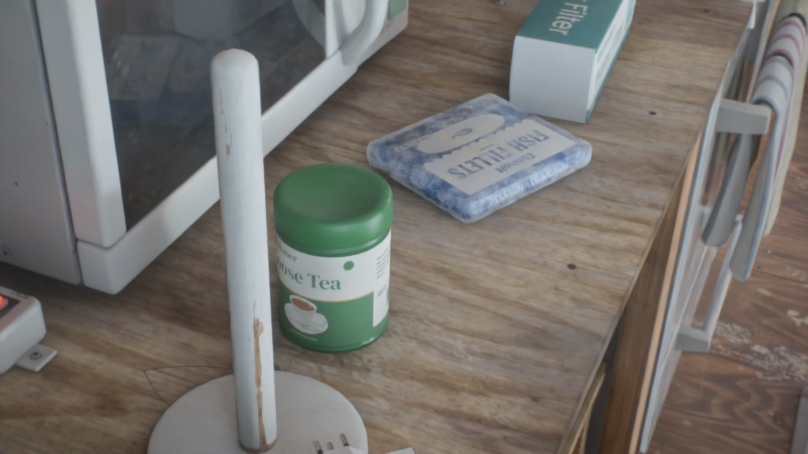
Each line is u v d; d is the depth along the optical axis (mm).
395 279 815
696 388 2028
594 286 814
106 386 712
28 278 804
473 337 762
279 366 732
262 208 561
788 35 1581
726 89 1449
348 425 672
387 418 695
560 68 996
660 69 1117
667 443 1910
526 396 715
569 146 939
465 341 758
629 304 1420
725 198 1515
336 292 715
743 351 2118
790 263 2362
